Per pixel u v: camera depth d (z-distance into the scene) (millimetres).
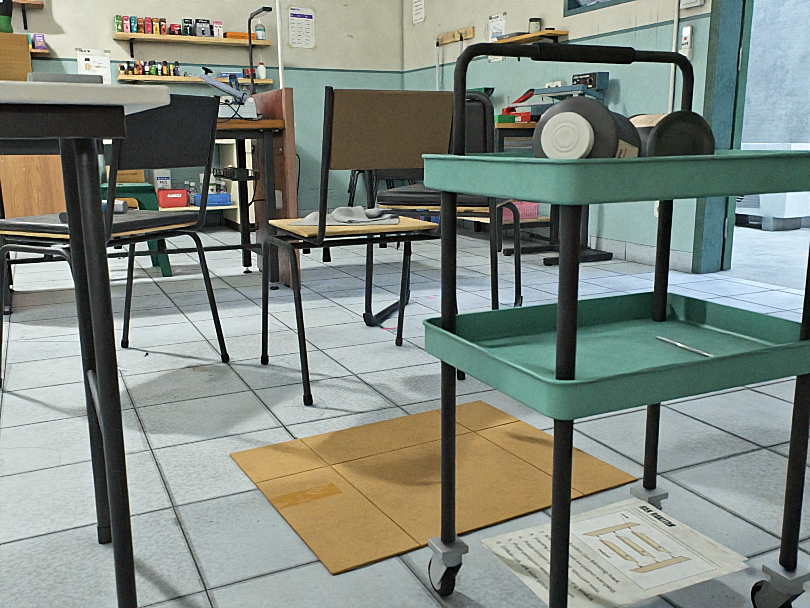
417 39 6208
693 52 3688
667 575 1021
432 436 1738
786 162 864
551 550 858
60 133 745
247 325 2814
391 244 4935
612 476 1529
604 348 1059
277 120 3305
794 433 1005
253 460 1618
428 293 3368
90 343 1236
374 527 1336
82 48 5417
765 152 1047
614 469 1561
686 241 3838
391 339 2602
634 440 1724
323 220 1885
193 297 3322
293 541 1304
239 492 1486
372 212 2196
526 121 4569
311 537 1305
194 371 2262
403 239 2124
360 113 1811
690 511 1400
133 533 1338
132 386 2130
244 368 2287
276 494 1463
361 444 1696
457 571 1124
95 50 5454
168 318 2935
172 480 1542
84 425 1844
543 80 4760
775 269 3895
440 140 1934
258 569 1221
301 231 1976
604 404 811
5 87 693
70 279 3773
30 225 1987
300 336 1951
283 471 1563
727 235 3821
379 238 2093
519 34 4754
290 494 1461
